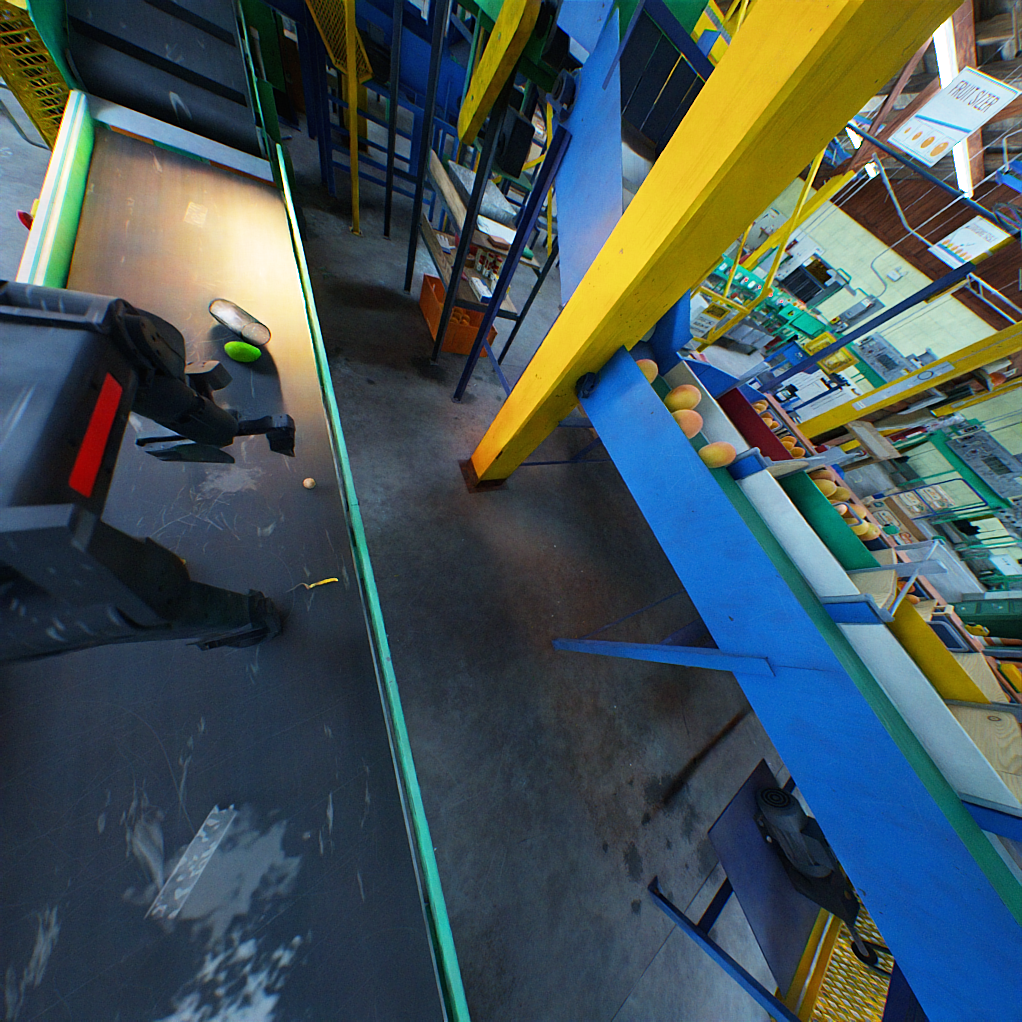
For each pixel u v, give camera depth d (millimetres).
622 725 1435
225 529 513
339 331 1841
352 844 409
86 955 302
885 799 569
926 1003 568
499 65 916
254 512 542
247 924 348
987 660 1237
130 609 169
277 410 649
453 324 1974
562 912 1037
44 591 156
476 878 988
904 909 572
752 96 472
